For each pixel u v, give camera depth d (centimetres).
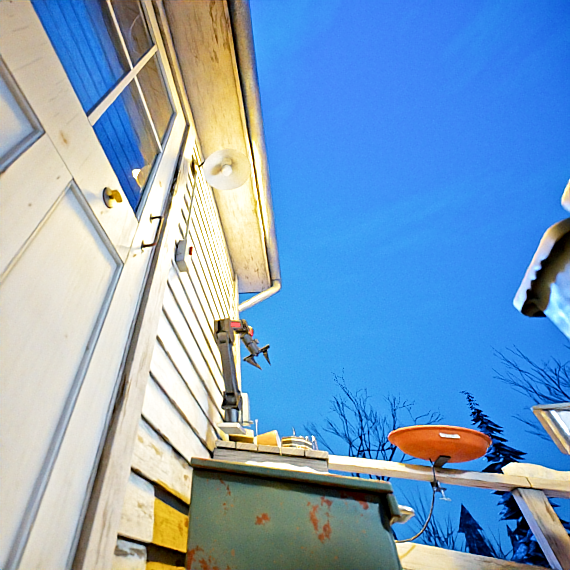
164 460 83.2
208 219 195.8
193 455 105.9
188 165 149.8
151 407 79.4
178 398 99.0
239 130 191.9
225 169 157.1
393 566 54.9
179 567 83.6
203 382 133.1
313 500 64.4
